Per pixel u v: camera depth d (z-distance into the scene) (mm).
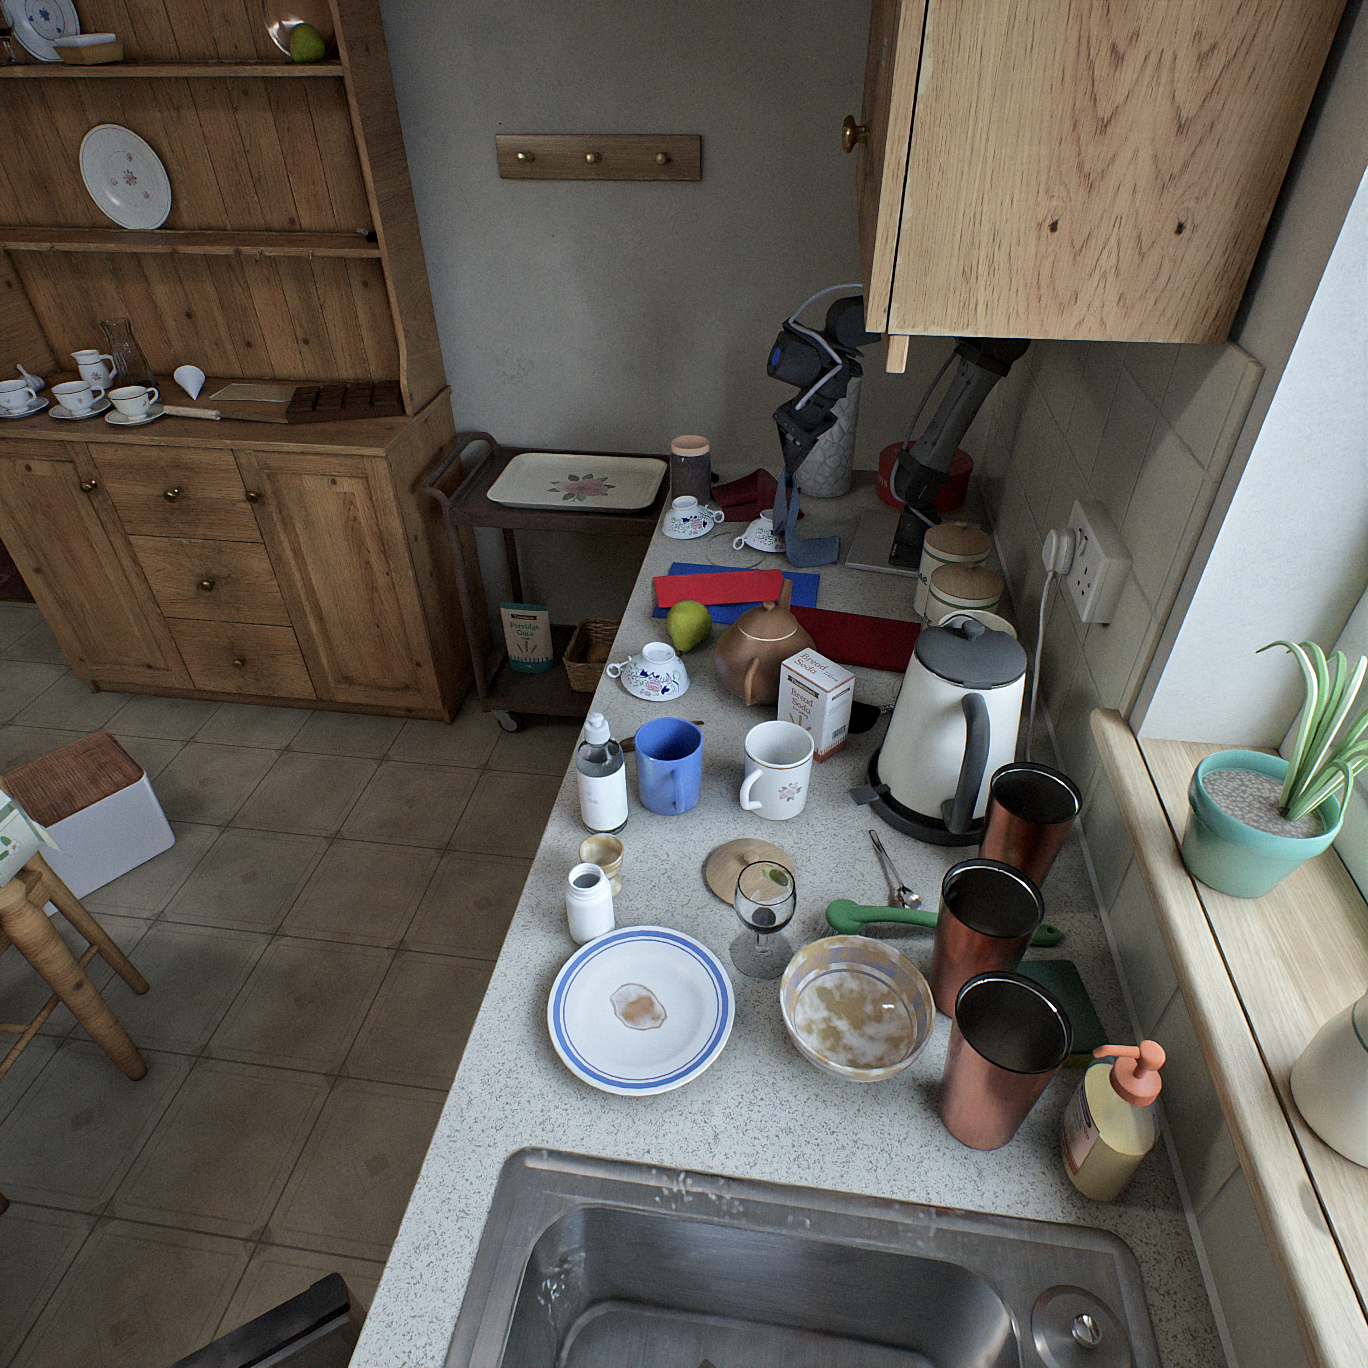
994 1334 673
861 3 1788
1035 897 780
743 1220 700
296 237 2129
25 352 2398
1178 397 853
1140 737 907
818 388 1344
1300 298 664
